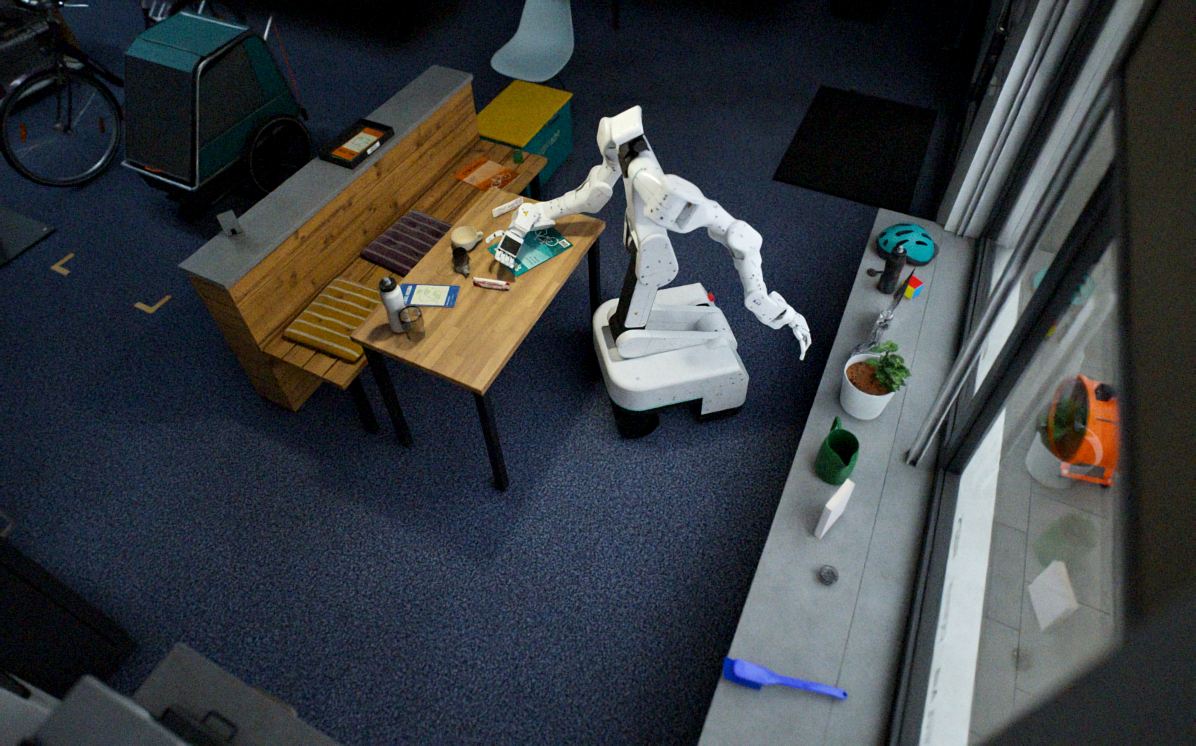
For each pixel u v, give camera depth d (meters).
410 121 3.414
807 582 2.245
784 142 4.698
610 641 2.577
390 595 2.700
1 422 3.266
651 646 2.563
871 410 2.596
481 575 2.748
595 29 5.838
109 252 4.054
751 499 2.951
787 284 3.800
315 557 2.806
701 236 4.072
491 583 2.726
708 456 3.092
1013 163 3.033
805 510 2.411
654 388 2.899
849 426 2.637
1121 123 1.328
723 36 5.721
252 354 3.032
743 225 2.350
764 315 2.535
